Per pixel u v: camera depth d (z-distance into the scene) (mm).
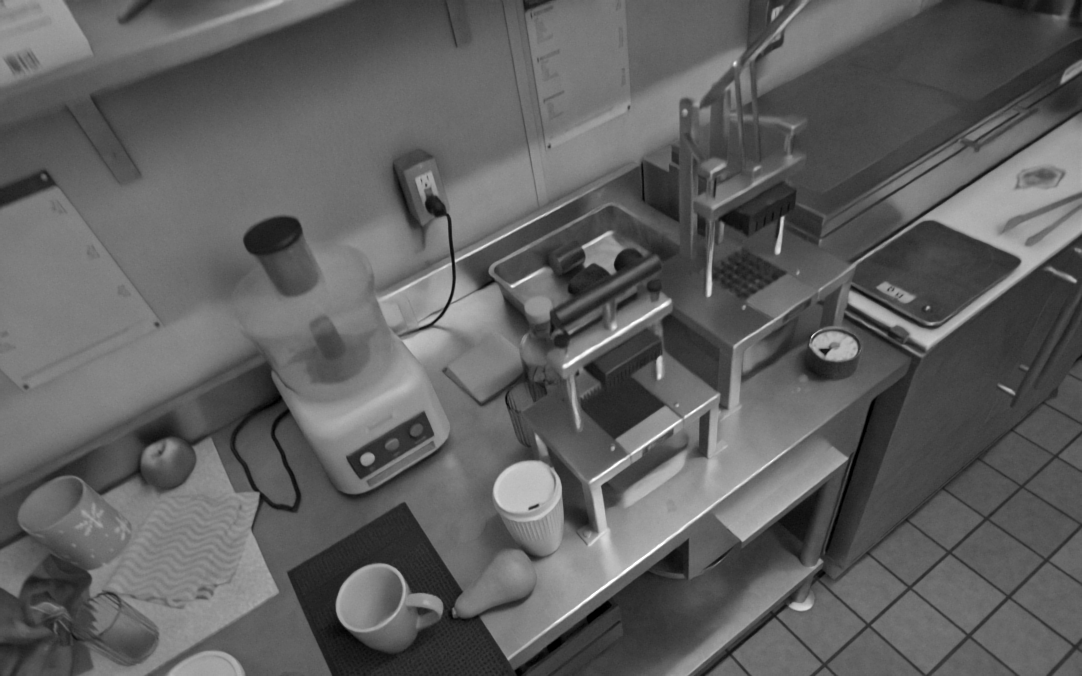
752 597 1574
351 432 970
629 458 885
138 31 696
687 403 928
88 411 1099
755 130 914
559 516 894
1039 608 1651
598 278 1321
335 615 933
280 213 1100
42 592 1007
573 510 995
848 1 1594
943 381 1265
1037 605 1656
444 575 950
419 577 954
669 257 1329
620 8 1251
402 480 1080
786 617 1727
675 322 1235
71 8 802
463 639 882
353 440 979
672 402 933
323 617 934
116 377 1095
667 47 1364
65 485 1034
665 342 1203
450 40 1104
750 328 987
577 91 1297
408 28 1056
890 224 1285
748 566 1627
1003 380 1523
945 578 1734
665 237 1311
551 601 904
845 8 1602
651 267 806
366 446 994
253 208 1071
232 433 1200
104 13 764
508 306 1336
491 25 1129
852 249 1254
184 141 965
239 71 956
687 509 968
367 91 1073
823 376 1089
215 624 951
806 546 1551
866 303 1195
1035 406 1961
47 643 943
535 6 1154
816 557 1569
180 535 1061
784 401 1074
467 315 1336
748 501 1043
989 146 1343
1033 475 1892
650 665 1503
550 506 856
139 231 996
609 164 1448
